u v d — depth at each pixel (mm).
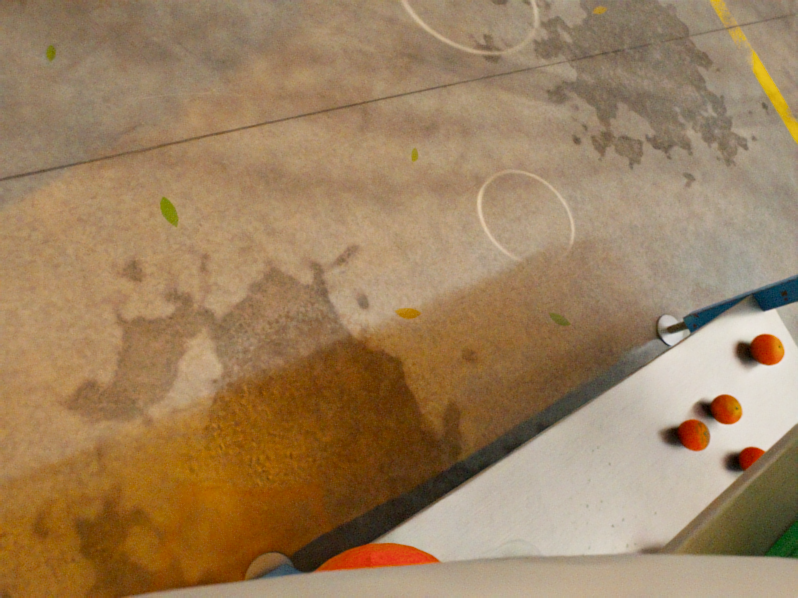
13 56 979
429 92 1322
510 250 1267
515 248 1274
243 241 1034
